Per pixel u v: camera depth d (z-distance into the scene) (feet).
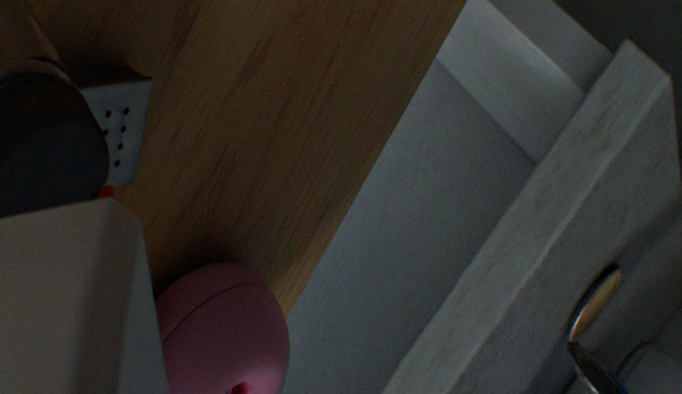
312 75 0.968
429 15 1.077
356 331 3.607
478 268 1.542
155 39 0.768
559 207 1.496
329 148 1.076
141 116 0.754
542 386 2.063
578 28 1.730
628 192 1.664
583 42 1.718
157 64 0.787
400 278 3.566
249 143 0.951
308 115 1.004
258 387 1.001
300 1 0.884
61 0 0.675
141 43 0.759
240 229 1.030
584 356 1.955
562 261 1.589
